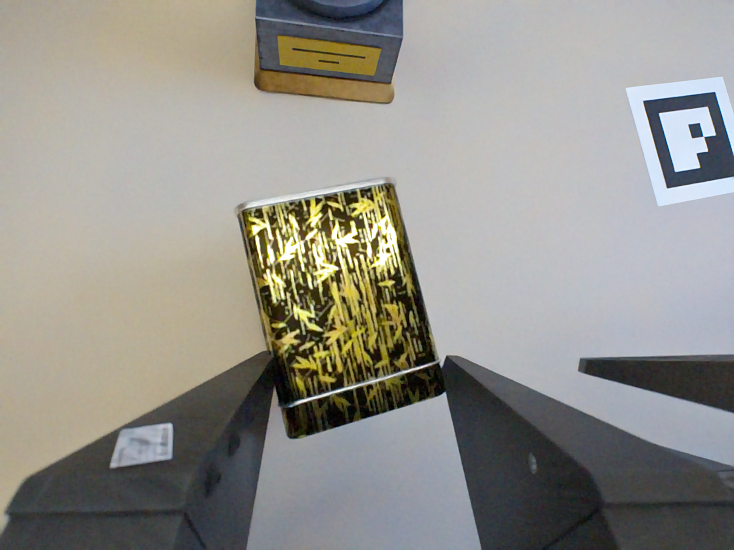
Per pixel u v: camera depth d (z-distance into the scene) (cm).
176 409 8.8
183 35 21.3
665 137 26.2
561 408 10.1
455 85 23.9
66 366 18.5
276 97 21.8
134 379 18.9
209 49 21.5
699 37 27.8
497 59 24.6
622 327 24.0
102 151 19.9
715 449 24.1
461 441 13.5
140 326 19.2
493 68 24.5
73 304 18.8
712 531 6.5
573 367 23.1
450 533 20.7
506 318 22.7
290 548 19.3
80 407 18.4
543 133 24.6
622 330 23.9
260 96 21.7
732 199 26.6
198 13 21.6
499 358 22.3
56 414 18.2
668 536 6.4
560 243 23.9
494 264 23.0
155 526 5.8
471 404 12.7
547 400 10.6
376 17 18.2
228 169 20.9
